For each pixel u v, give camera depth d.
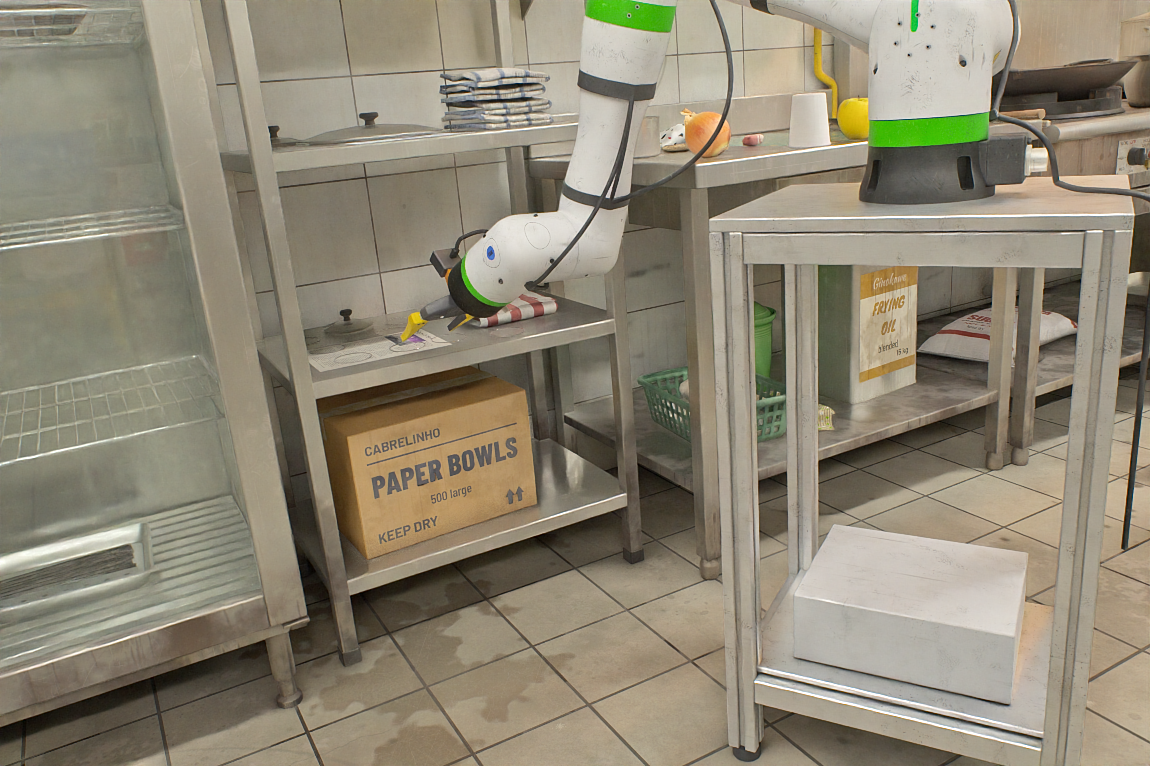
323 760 1.379
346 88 1.836
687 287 1.630
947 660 1.168
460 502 1.718
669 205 1.954
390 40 1.857
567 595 1.780
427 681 1.549
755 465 1.186
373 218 1.920
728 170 1.552
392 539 1.660
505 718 1.438
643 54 1.248
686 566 1.850
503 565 1.917
